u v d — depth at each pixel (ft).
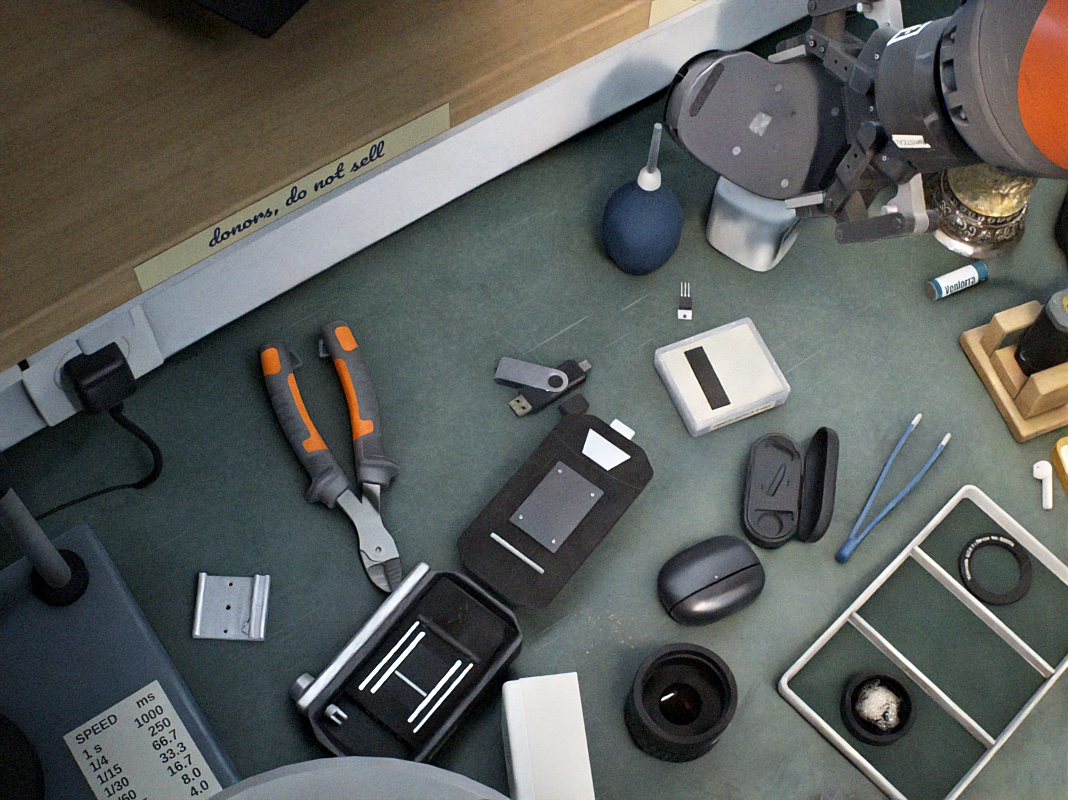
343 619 2.834
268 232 1.712
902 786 2.667
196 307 2.776
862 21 3.655
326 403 3.069
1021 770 2.699
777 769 2.700
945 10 3.688
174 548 2.899
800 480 2.935
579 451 2.889
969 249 3.289
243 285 2.817
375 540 2.876
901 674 2.778
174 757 2.410
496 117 2.896
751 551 2.845
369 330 3.160
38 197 1.556
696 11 1.904
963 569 2.875
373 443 2.948
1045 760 2.708
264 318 3.170
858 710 2.712
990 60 1.879
